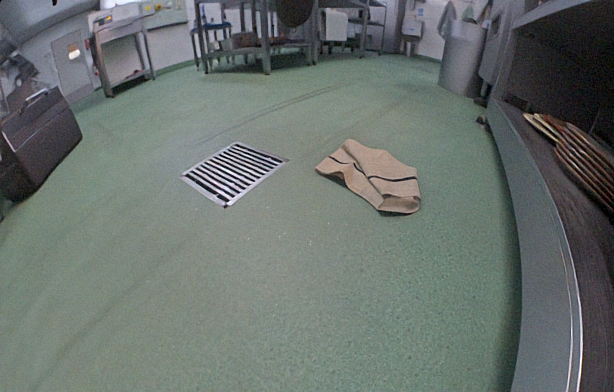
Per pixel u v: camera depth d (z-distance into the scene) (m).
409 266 0.299
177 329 0.219
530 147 0.301
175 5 1.810
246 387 0.180
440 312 0.243
